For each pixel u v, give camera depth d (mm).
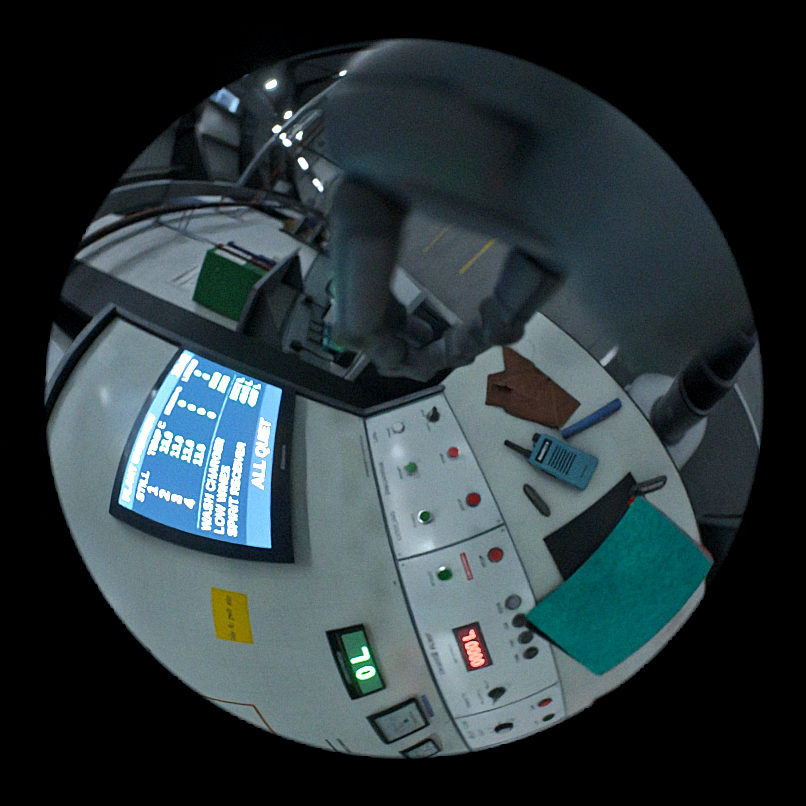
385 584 292
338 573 262
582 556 215
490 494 389
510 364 450
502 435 422
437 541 354
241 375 350
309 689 75
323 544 284
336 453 435
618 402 249
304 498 320
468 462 443
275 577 197
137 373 179
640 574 111
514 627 204
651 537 130
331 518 328
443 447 478
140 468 125
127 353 165
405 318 76
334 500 357
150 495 121
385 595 275
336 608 214
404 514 401
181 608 67
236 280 624
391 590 289
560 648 131
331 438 453
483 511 371
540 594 234
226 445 255
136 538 76
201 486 191
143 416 158
